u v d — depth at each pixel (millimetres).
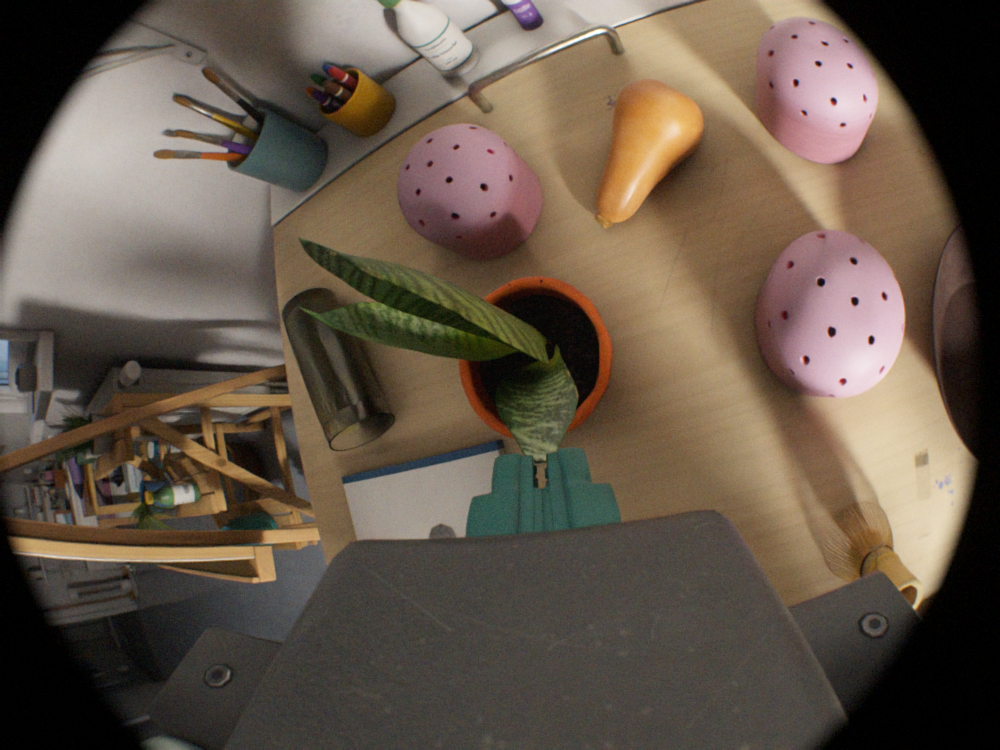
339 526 450
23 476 2121
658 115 245
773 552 257
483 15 387
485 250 348
